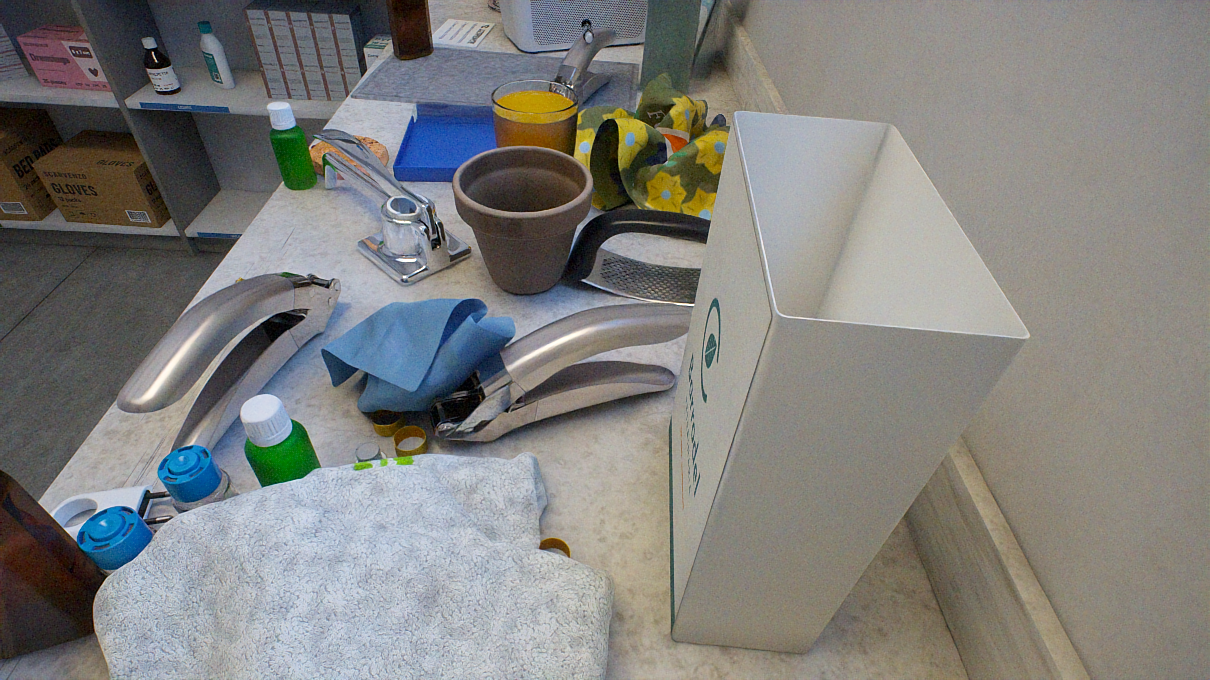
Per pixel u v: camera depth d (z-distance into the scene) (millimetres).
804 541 265
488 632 297
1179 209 245
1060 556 297
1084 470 285
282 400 453
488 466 381
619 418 458
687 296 563
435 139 751
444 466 393
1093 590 277
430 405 420
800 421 214
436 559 309
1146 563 252
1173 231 247
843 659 341
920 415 208
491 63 957
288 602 284
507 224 474
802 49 688
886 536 258
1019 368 329
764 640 333
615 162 678
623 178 628
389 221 549
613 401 469
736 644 338
